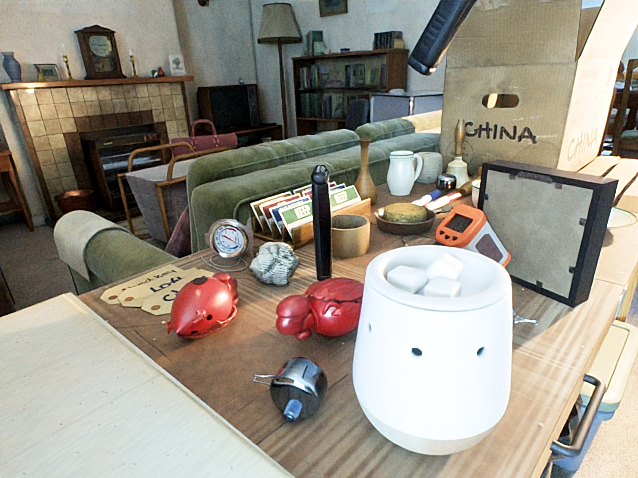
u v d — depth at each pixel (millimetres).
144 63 3491
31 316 481
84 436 314
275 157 1028
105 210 3369
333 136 1202
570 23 824
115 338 433
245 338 461
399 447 319
